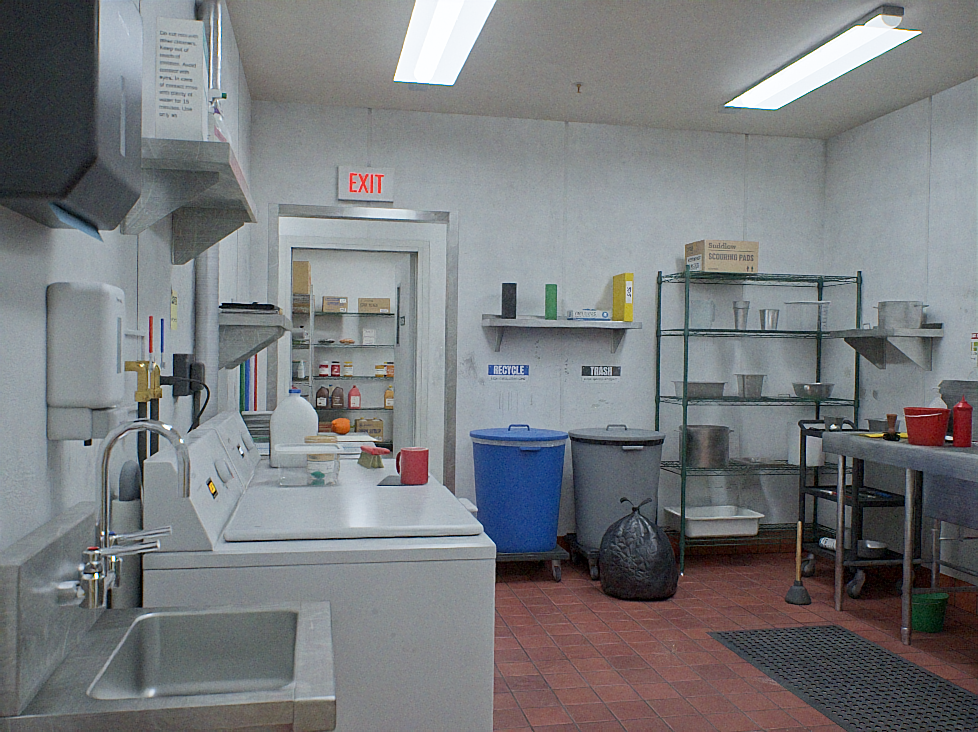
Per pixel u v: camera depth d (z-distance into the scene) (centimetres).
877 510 527.8
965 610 454.5
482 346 542.6
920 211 493.0
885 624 429.9
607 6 368.0
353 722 170.5
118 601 167.1
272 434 282.9
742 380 538.7
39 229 126.7
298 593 168.0
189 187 181.2
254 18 387.1
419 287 674.1
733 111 507.2
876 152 532.6
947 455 365.6
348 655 170.1
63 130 106.6
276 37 410.2
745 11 371.1
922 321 490.4
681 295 567.7
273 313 315.4
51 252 132.5
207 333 282.9
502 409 545.9
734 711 321.6
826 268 583.6
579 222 553.3
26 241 121.1
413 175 532.1
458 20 385.9
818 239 586.1
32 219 123.2
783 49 416.1
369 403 1140.4
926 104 489.1
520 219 545.7
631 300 532.9
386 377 1098.2
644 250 562.1
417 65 432.8
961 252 461.2
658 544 466.0
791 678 354.0
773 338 581.1
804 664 370.5
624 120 545.8
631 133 558.8
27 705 106.1
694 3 363.5
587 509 512.9
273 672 147.4
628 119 543.4
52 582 115.3
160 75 174.9
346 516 188.6
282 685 146.9
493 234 542.6
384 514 191.5
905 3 360.3
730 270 533.1
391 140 529.1
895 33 393.6
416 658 172.7
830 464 561.3
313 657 124.2
